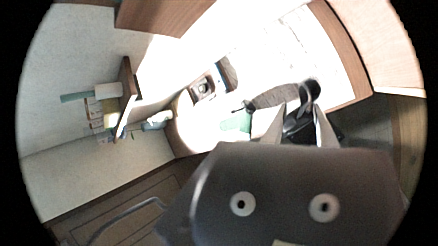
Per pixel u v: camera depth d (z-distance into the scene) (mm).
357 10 162
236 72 564
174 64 477
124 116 380
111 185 664
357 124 909
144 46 302
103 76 307
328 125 91
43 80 140
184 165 1305
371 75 252
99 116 327
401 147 582
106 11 143
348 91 326
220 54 556
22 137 163
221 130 689
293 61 418
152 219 856
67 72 191
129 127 907
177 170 1225
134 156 869
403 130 558
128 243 618
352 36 260
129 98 296
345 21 249
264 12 345
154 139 1047
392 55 123
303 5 324
